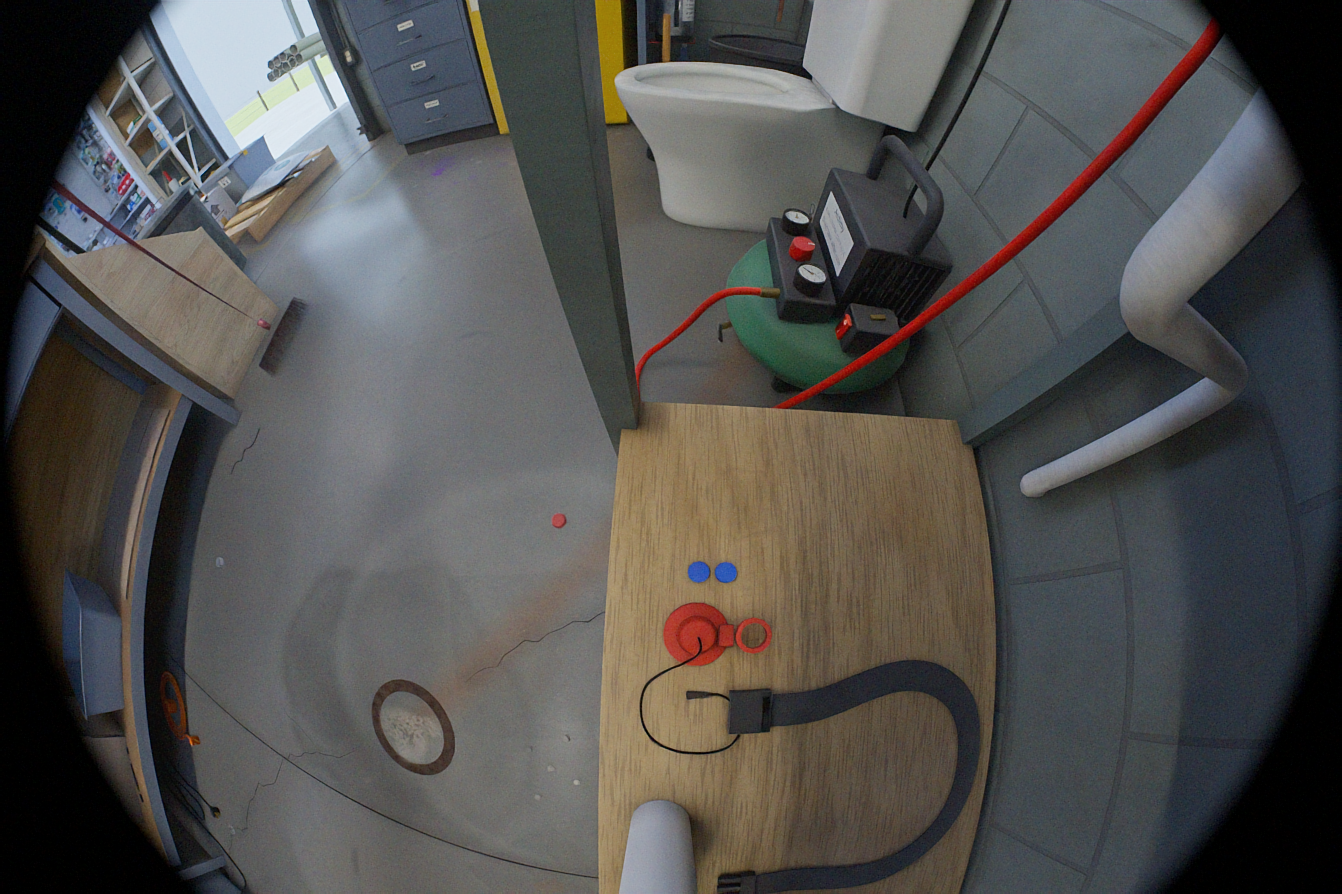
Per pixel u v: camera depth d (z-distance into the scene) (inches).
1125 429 8.31
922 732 12.20
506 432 27.18
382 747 16.35
